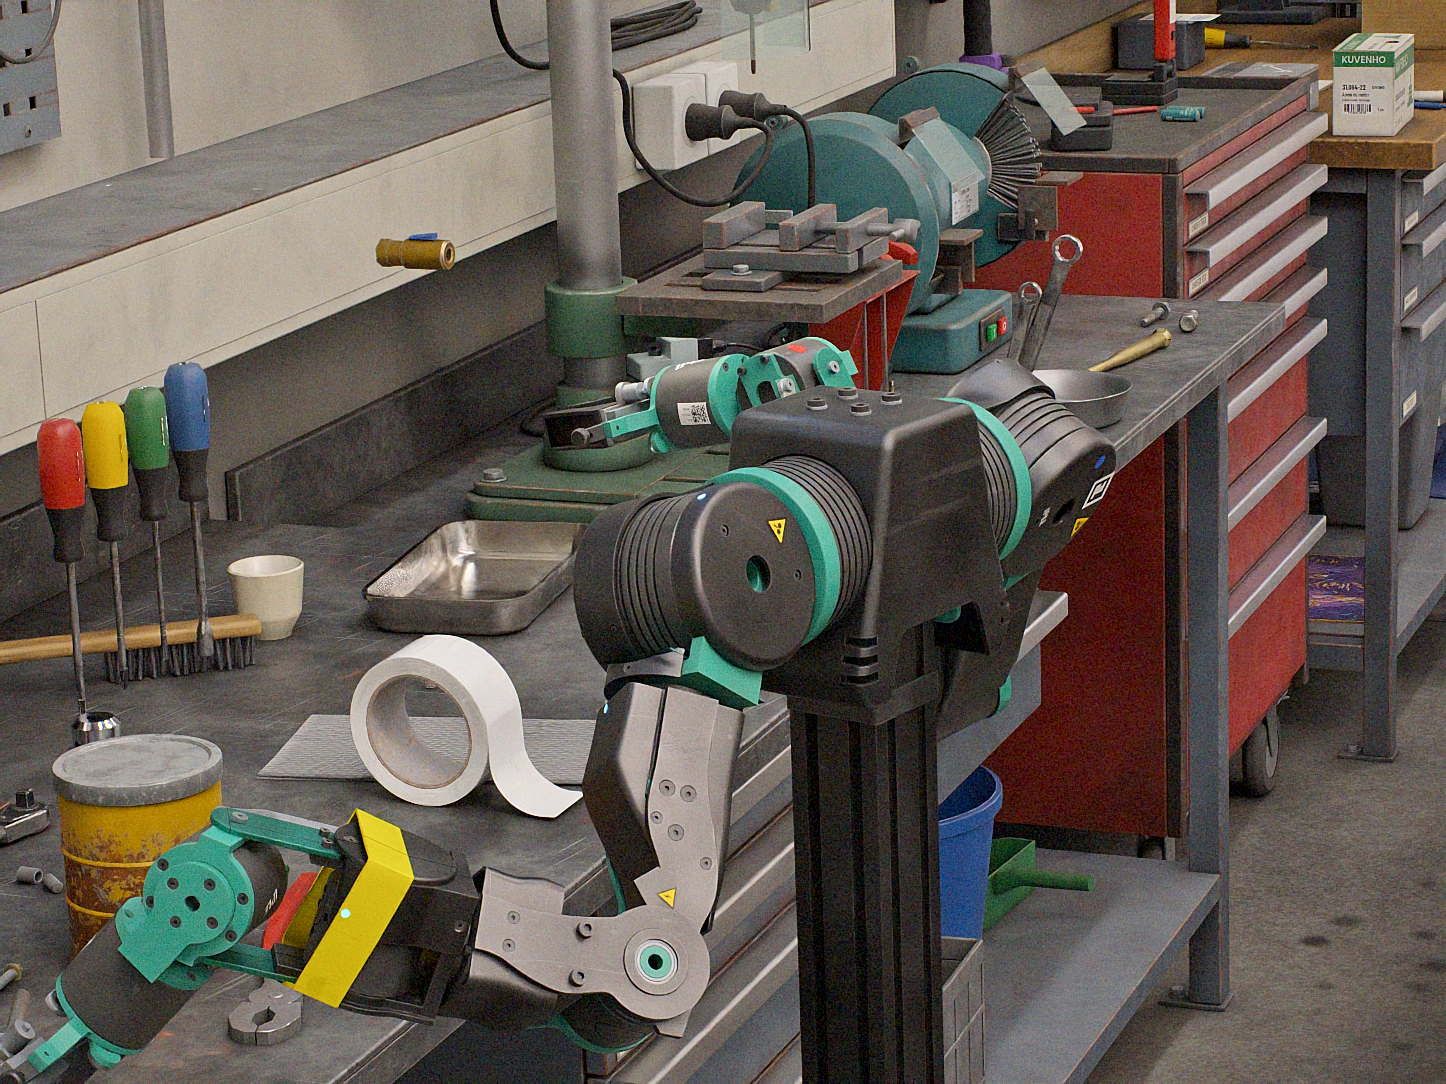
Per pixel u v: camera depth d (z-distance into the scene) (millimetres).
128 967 1807
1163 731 4518
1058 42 5531
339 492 3468
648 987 1833
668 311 3291
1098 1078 4227
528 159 3420
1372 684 5256
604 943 1834
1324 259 5169
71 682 2779
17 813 2439
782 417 2049
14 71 2901
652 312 3297
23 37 2910
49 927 2274
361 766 2550
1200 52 5825
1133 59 5776
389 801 2483
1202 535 4265
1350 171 5081
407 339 3611
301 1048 2072
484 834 2411
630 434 2402
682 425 2391
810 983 2143
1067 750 4572
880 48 4299
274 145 3214
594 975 1827
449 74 3621
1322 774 5233
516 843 2392
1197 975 4407
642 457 3440
